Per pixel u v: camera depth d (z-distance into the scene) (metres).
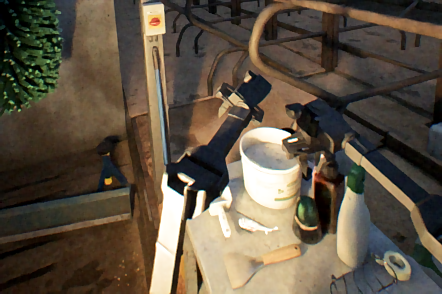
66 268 1.480
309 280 0.688
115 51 2.345
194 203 0.471
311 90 1.642
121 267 1.472
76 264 1.497
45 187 2.018
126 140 2.486
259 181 0.877
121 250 1.557
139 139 2.157
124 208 1.700
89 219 1.660
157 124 1.522
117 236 1.636
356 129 2.103
